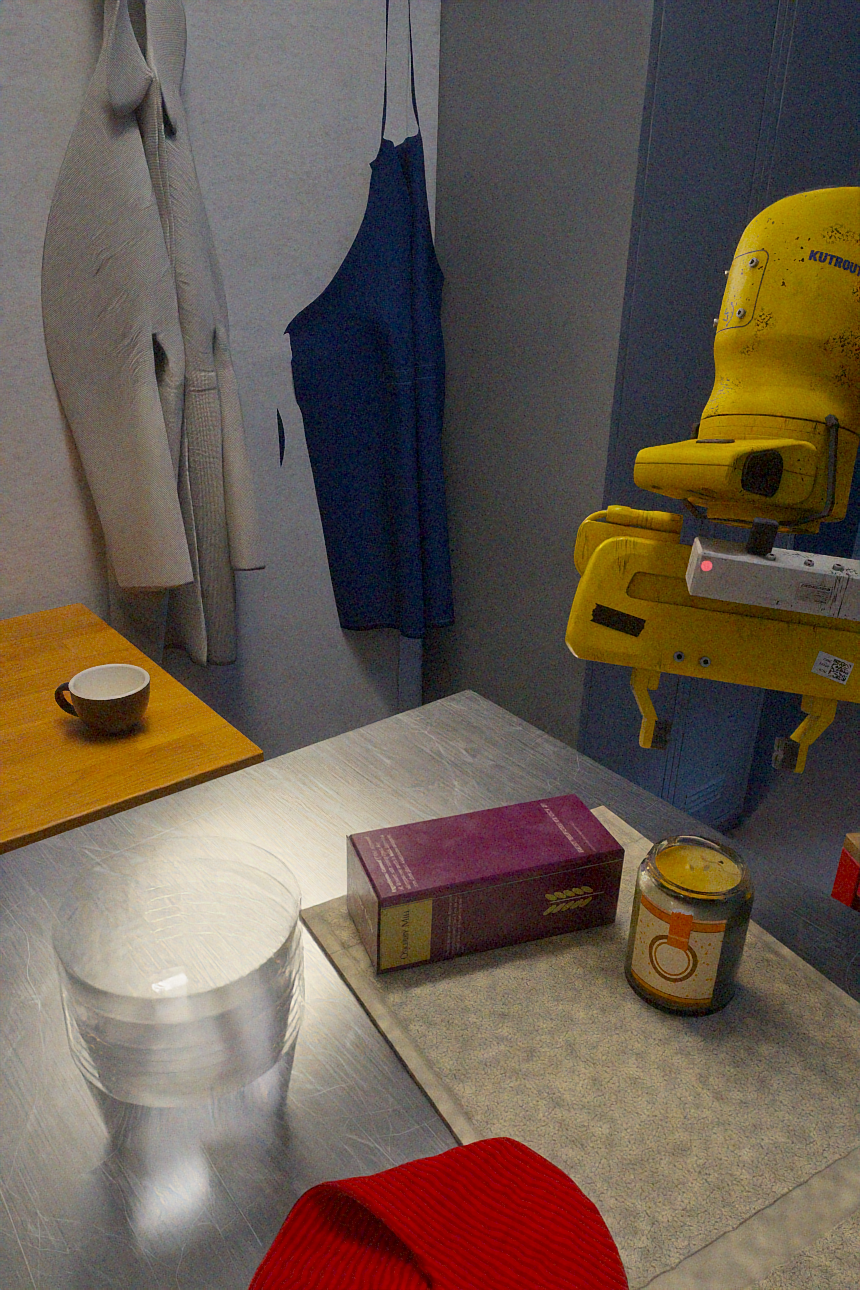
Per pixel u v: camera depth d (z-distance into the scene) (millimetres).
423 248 1690
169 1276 464
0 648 1423
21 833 1033
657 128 1427
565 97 1495
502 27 1555
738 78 1495
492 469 1823
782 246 543
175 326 1404
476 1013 609
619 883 669
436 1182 492
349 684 2043
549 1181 501
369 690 2084
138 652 1424
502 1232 475
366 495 1849
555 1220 481
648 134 1421
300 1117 544
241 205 1555
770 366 547
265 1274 451
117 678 1251
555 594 1775
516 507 1798
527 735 923
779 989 635
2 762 1153
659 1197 502
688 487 528
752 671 576
